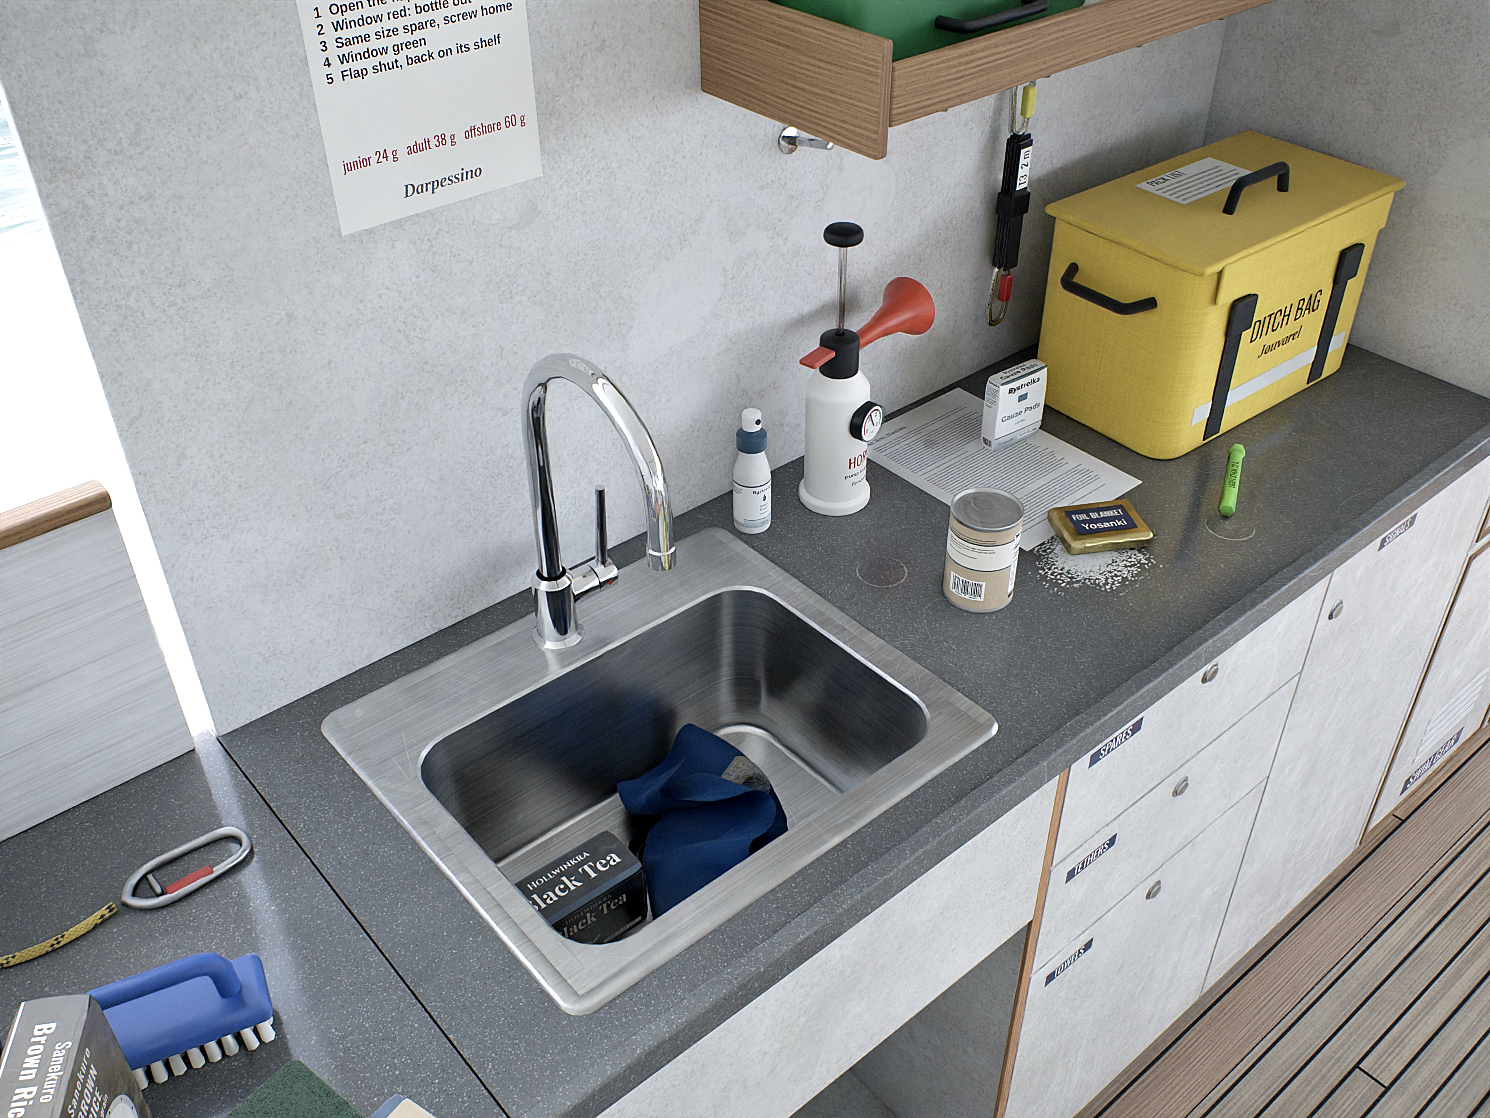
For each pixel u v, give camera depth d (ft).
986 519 4.595
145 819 4.015
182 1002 3.343
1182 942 6.103
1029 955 4.902
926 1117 5.983
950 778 4.129
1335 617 5.369
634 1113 3.528
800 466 5.493
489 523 4.609
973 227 5.598
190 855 3.906
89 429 5.488
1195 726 4.945
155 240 3.445
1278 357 5.644
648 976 3.573
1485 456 5.612
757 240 4.826
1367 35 5.675
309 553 4.186
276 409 3.887
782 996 3.775
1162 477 5.416
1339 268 5.572
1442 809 8.030
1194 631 4.667
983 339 6.006
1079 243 5.364
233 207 3.538
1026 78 4.138
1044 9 4.206
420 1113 2.529
